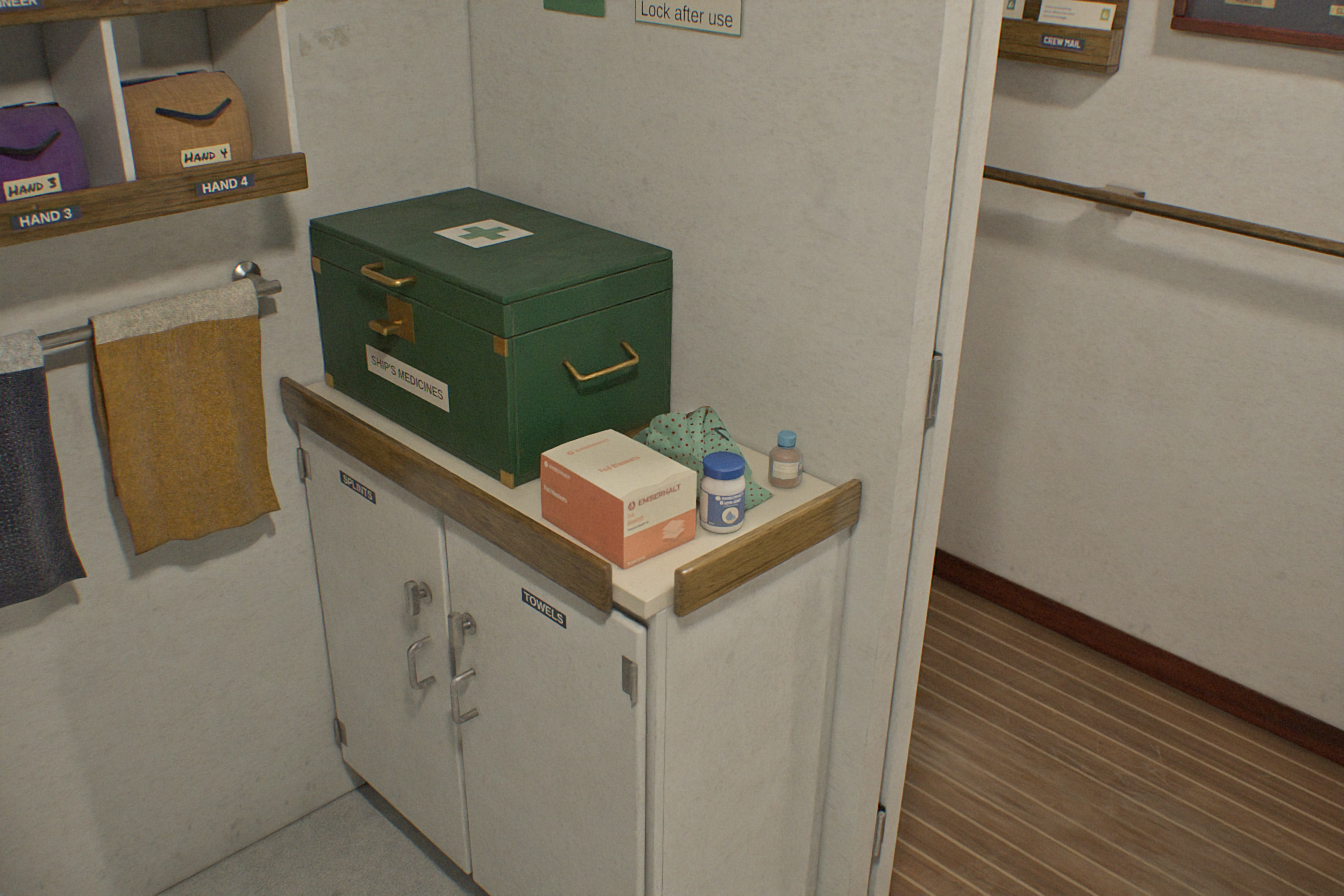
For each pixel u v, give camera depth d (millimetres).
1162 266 2260
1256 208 2103
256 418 1709
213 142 1451
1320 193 2019
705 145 1570
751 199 1541
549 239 1658
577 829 1595
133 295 1618
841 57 1376
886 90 1346
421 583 1698
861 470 1544
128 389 1561
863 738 1691
